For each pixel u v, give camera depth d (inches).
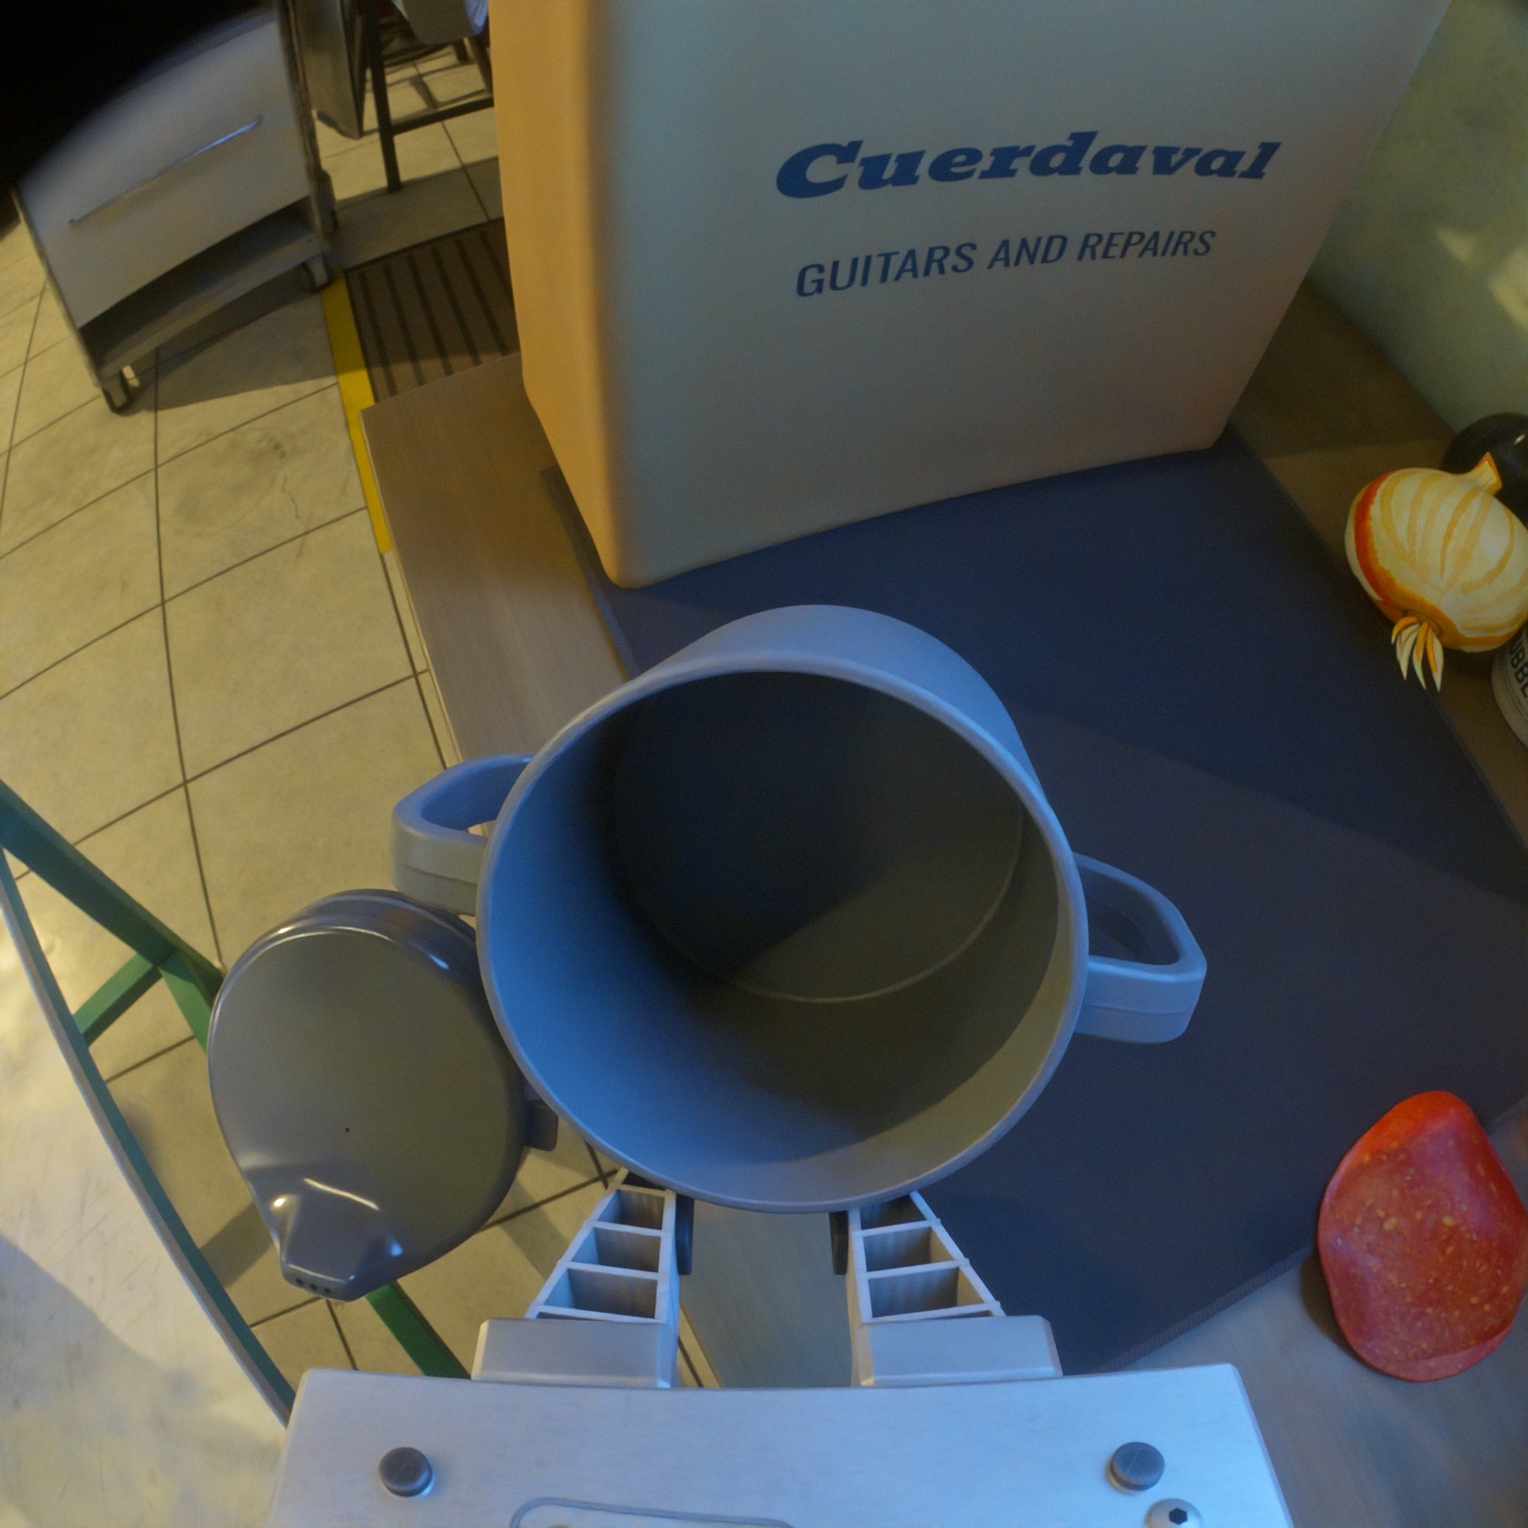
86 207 31.69
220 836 41.05
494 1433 4.37
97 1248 15.74
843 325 10.12
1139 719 13.48
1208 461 15.15
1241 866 13.09
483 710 12.43
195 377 48.24
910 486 13.53
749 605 13.17
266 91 33.72
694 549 12.85
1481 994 13.15
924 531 13.89
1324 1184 12.10
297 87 38.39
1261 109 8.32
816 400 11.17
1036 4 6.38
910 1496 4.34
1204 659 13.93
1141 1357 11.27
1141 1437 4.64
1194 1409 4.78
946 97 7.36
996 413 12.69
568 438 12.30
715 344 9.65
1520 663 13.95
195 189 36.56
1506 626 13.28
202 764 41.79
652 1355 5.24
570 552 13.23
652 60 5.88
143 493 45.44
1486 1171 11.97
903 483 13.42
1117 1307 11.39
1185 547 14.49
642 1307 5.97
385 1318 29.71
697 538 12.70
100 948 38.83
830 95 6.95
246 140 36.02
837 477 12.75
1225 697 13.79
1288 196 9.94
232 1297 36.12
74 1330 15.22
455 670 12.53
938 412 12.25
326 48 36.26
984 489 14.23
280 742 42.62
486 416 13.78
